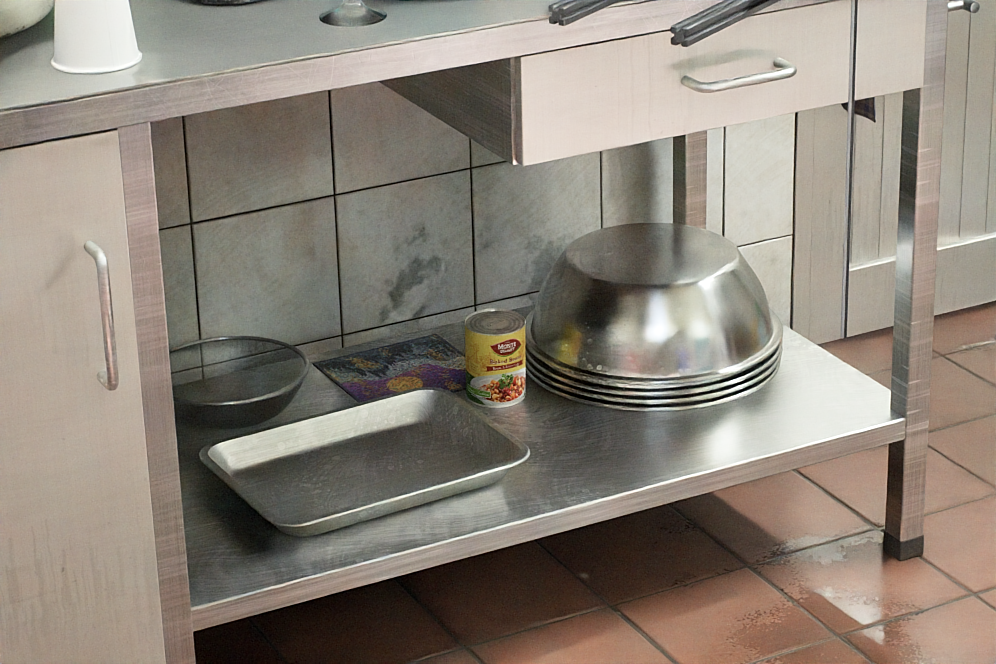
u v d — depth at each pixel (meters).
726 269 3.142
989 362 3.700
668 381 3.085
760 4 2.582
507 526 2.839
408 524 2.843
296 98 3.188
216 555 2.786
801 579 3.113
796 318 3.696
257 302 3.265
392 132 3.271
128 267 2.483
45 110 2.370
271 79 2.470
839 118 3.614
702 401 3.114
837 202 3.666
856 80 2.830
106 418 2.530
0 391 2.464
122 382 2.525
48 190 2.415
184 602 2.669
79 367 2.496
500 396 3.118
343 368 3.239
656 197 3.506
